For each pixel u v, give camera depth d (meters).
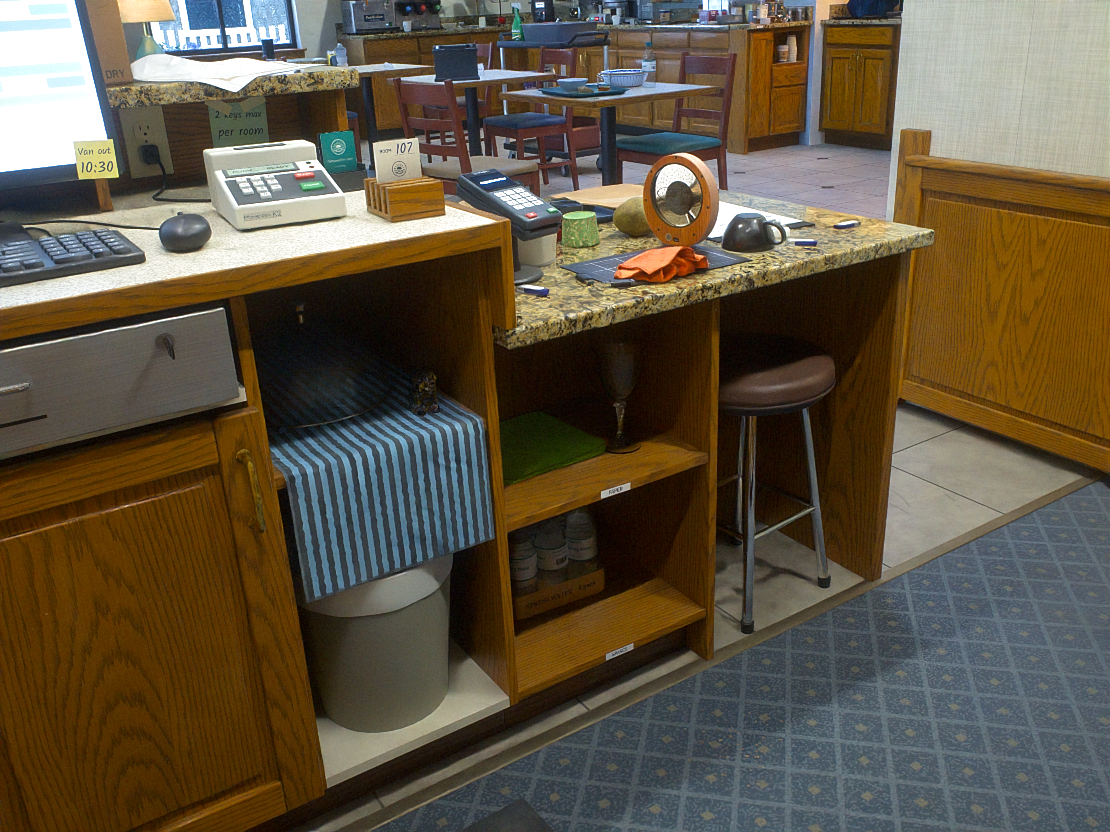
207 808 1.398
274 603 1.346
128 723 1.287
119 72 1.523
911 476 2.594
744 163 7.224
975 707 1.768
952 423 2.889
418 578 1.495
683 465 1.729
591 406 1.975
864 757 1.666
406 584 1.486
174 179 1.739
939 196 2.691
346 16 9.177
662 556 1.959
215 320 1.165
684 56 5.248
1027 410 2.617
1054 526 2.330
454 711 1.638
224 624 1.319
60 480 1.147
